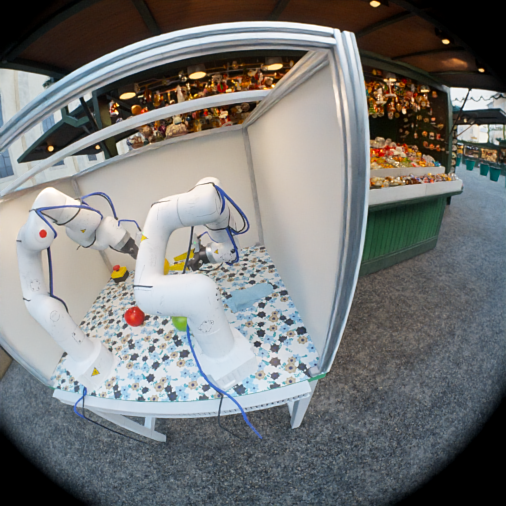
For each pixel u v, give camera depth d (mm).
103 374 384
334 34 102
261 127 506
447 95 972
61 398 301
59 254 572
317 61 146
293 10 463
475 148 7883
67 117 867
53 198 325
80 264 692
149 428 667
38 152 1100
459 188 1205
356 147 157
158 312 311
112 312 654
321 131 224
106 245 537
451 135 1176
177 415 327
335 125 190
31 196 445
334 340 294
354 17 438
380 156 1554
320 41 105
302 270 443
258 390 354
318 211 300
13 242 356
